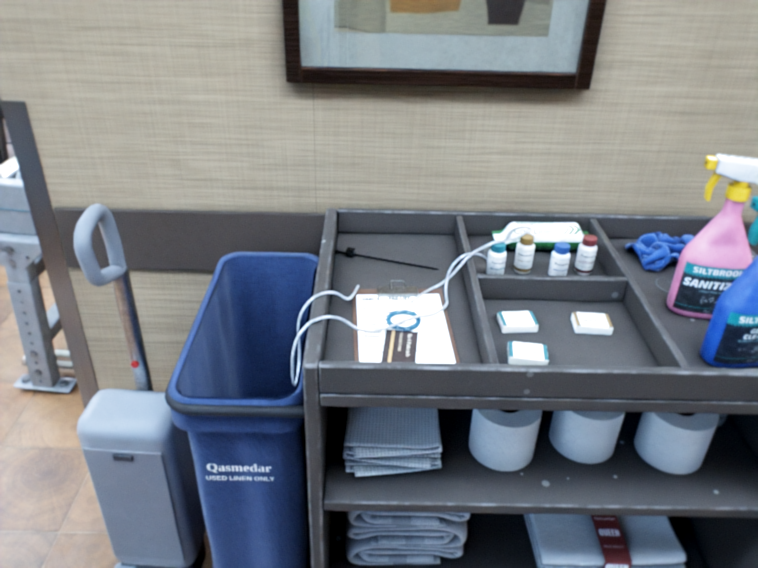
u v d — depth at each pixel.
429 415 1.133
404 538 1.248
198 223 1.376
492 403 0.924
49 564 1.782
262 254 1.334
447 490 1.063
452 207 1.365
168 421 1.339
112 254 1.242
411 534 1.245
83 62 1.213
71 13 1.169
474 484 1.075
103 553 1.814
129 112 1.262
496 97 1.246
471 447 1.130
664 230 1.326
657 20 1.174
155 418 1.331
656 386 0.907
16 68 1.219
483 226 1.322
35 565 1.778
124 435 1.318
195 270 1.444
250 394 1.499
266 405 0.962
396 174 1.327
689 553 1.323
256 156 1.307
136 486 1.389
